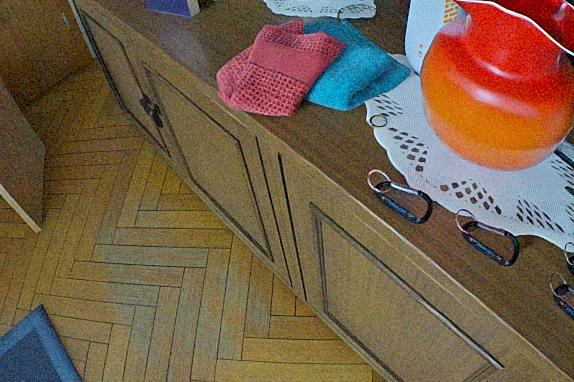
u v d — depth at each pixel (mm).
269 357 993
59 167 1410
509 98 354
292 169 558
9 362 993
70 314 1085
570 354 336
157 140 1194
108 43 968
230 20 680
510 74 356
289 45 534
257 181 702
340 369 962
